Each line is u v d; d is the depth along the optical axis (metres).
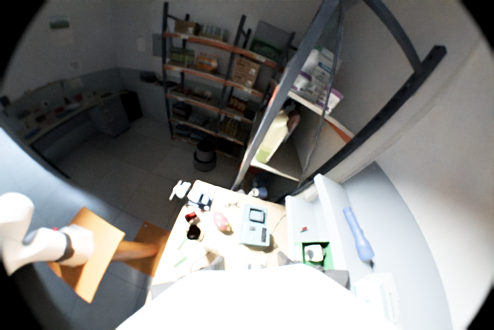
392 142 0.247
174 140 1.839
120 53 0.893
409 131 0.197
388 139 0.260
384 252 0.179
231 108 1.481
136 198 1.023
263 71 1.281
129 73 1.191
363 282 0.136
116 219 0.776
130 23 0.607
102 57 0.702
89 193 0.720
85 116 0.843
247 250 0.498
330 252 0.339
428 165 0.138
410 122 0.187
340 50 0.585
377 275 0.143
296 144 0.992
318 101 0.376
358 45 0.407
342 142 0.492
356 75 0.438
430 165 0.133
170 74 1.315
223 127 1.602
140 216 0.936
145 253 0.606
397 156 0.231
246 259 0.463
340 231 0.242
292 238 0.391
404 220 0.164
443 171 0.099
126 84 1.334
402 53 0.176
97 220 0.274
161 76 1.324
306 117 0.942
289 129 0.810
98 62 0.688
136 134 1.553
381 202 0.245
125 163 1.184
